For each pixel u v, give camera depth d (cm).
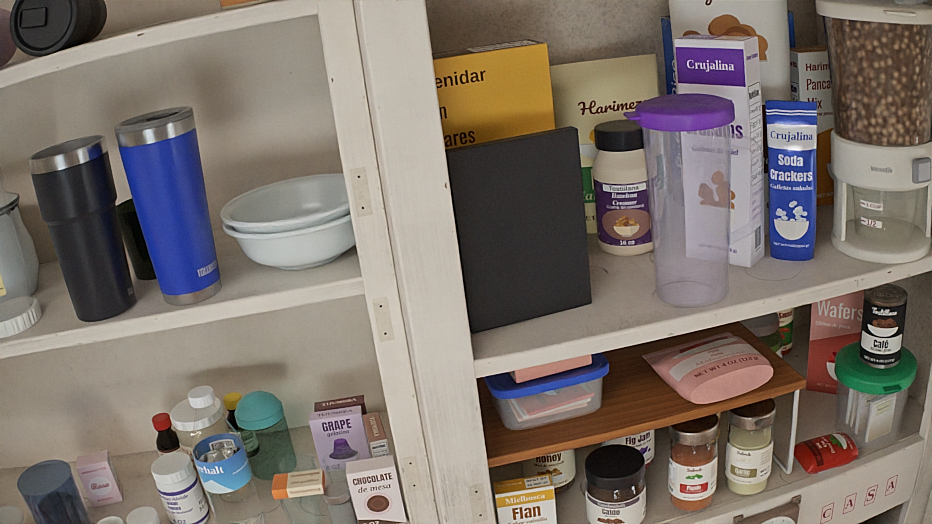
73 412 113.2
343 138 79.0
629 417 88.3
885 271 83.8
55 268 101.8
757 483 91.7
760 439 90.7
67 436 114.2
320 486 93.1
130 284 84.3
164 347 112.5
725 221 89.7
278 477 95.1
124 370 112.5
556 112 102.2
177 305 82.9
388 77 67.5
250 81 102.9
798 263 88.8
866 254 86.0
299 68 103.5
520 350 78.8
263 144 105.9
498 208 79.9
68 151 82.4
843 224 88.8
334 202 96.8
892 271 84.0
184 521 97.2
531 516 88.0
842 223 88.8
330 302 114.8
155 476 95.6
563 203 81.7
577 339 79.4
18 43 69.8
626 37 109.7
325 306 114.8
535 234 81.9
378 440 99.3
